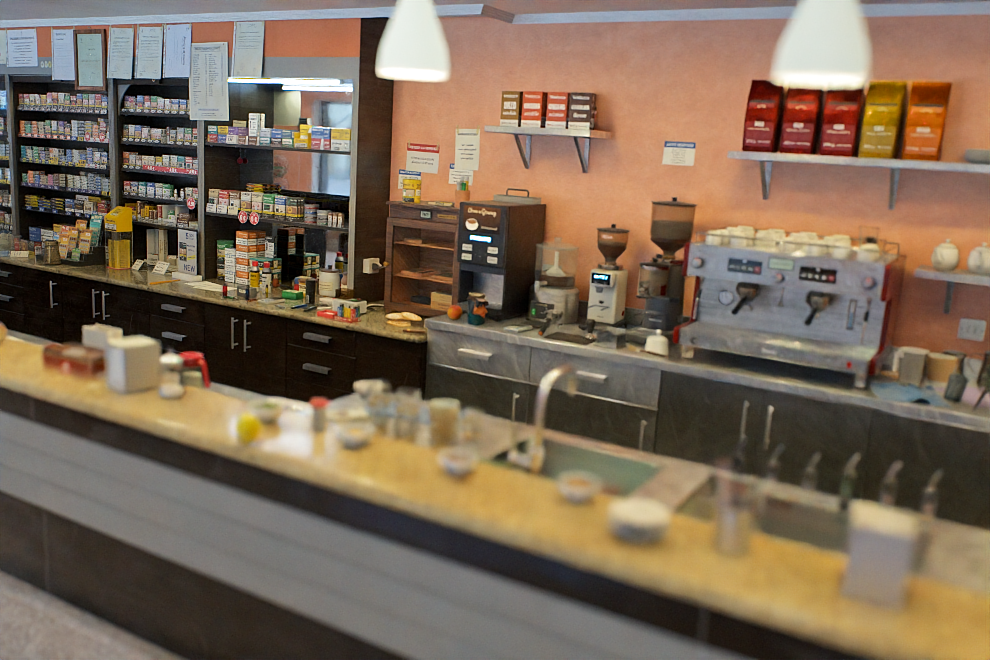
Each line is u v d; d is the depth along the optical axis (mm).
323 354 4407
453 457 2030
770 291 3555
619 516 1714
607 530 1760
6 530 2778
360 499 1969
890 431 3128
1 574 2809
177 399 2450
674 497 2113
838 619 1466
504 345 3921
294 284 5102
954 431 3023
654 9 3929
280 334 4538
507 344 3912
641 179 4140
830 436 3260
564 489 1872
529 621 1795
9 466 2692
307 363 4463
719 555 1678
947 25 3423
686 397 3523
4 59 5995
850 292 3213
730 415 3442
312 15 4589
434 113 4668
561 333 3920
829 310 3450
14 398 2608
